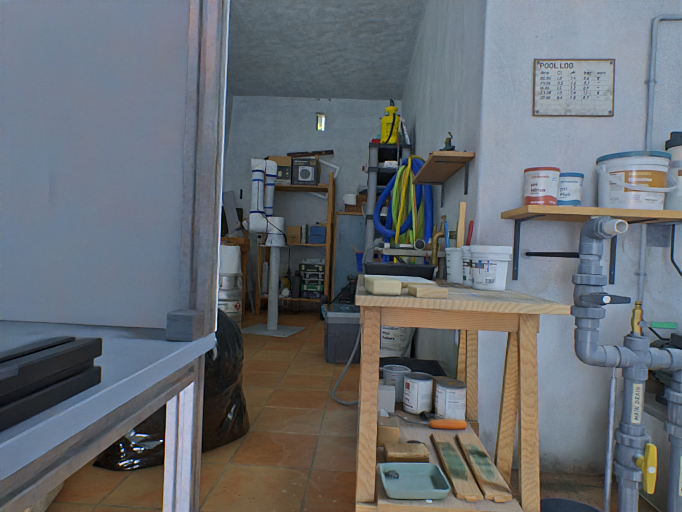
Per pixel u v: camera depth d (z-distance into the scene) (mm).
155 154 660
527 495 1013
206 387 1805
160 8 657
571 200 1622
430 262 2142
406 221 2978
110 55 661
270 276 4551
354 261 5697
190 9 614
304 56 4785
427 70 3576
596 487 1704
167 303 662
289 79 5455
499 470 1205
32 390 324
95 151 664
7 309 674
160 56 658
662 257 1787
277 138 6108
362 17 3924
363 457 1037
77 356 362
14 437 285
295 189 5857
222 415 1881
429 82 3466
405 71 5042
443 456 1204
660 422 1560
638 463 1238
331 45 4492
